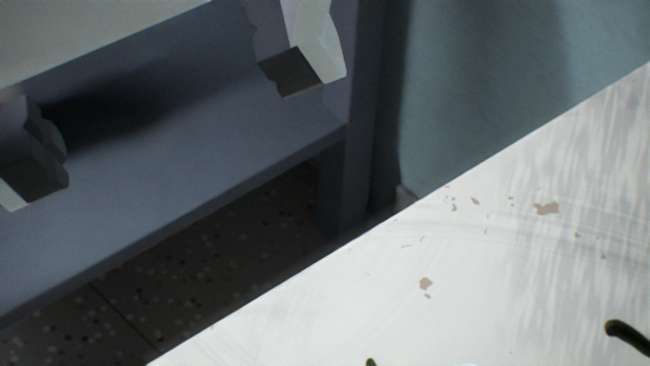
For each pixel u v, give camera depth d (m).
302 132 1.771
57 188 0.397
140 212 1.682
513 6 1.599
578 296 0.656
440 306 0.649
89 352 1.792
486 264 0.665
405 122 1.817
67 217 1.673
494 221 0.681
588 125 0.723
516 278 0.661
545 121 1.638
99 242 1.652
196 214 1.697
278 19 0.378
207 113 1.785
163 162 1.732
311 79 0.381
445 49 1.708
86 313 1.828
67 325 1.815
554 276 0.663
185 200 1.696
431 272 0.661
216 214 1.937
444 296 0.653
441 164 1.800
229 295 1.855
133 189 1.704
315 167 1.996
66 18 0.340
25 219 1.669
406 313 0.646
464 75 1.703
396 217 0.681
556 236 0.677
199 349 0.630
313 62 0.377
